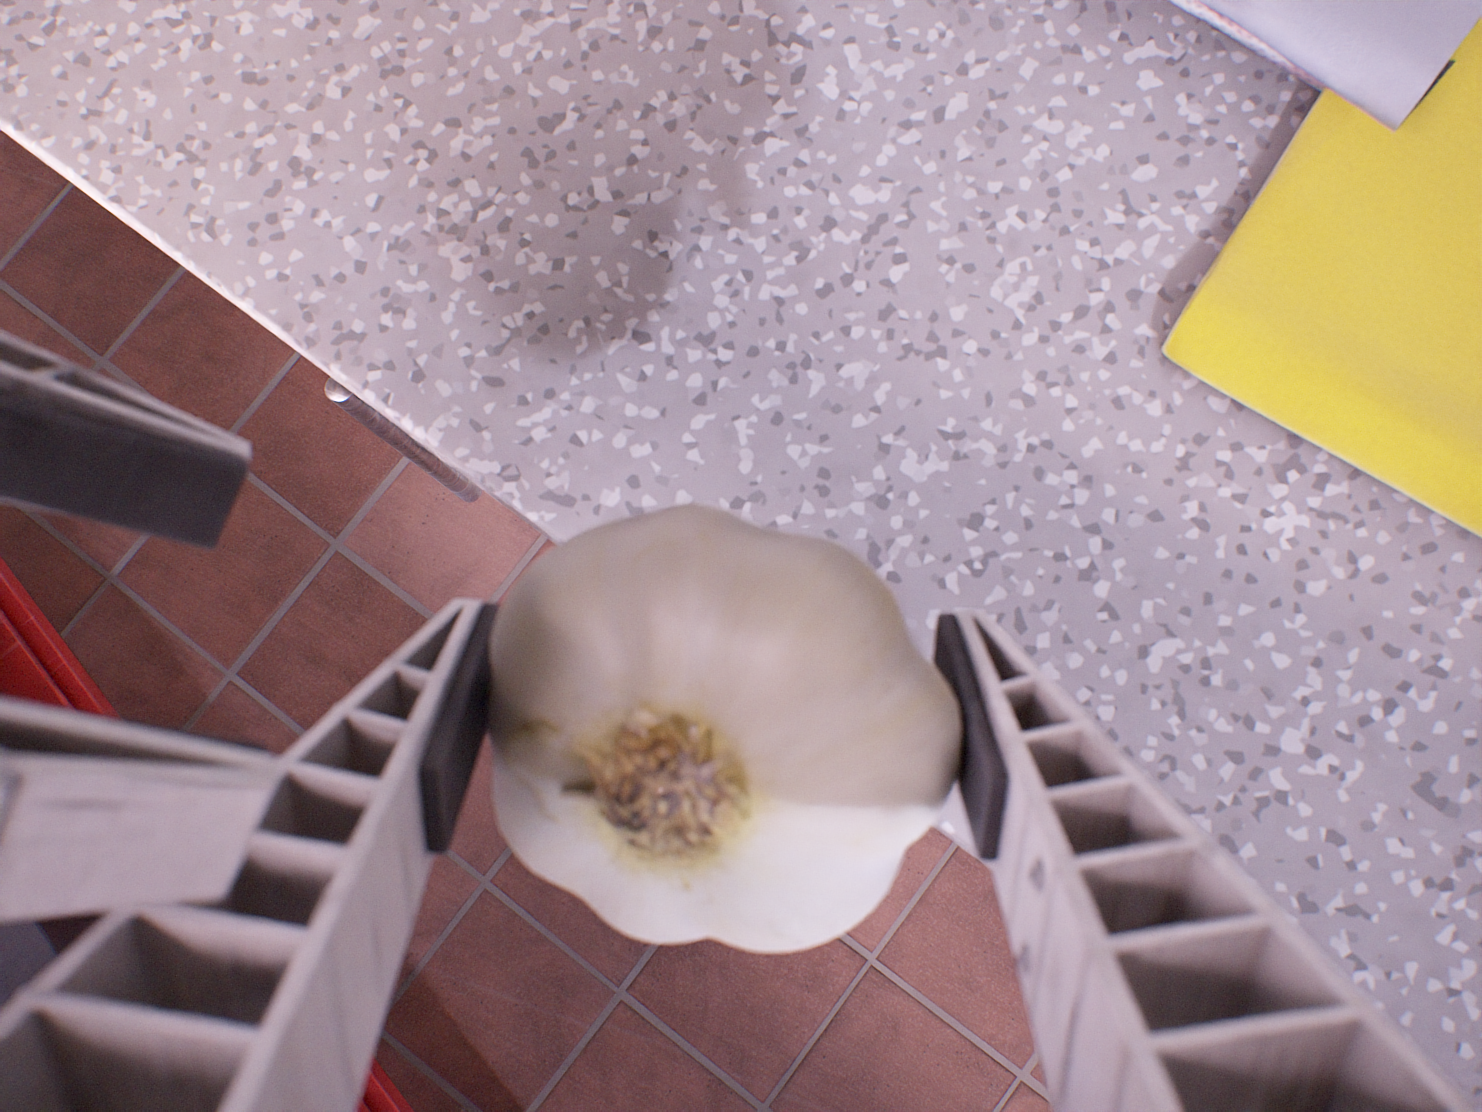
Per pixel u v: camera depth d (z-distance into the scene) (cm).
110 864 7.9
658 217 23.8
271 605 117.6
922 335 23.1
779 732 11.2
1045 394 22.7
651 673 11.4
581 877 12.7
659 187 24.0
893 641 11.5
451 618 13.5
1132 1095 7.8
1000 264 23.2
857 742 11.3
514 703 12.2
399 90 24.7
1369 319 21.9
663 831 11.7
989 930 108.1
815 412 22.9
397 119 24.6
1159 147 23.4
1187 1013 9.3
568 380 23.4
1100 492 22.3
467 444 23.3
